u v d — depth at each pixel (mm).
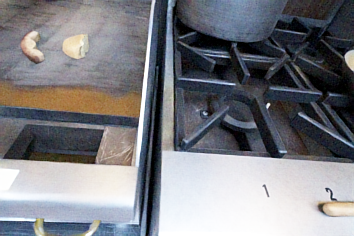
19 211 183
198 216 191
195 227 184
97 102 271
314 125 306
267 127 288
